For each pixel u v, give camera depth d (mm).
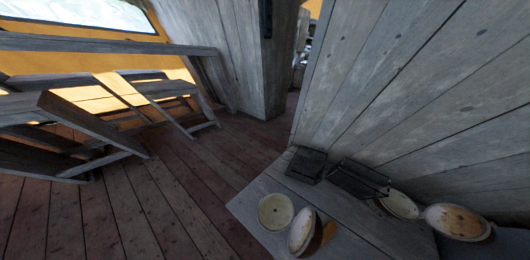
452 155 266
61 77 942
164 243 611
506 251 249
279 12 889
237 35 988
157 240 622
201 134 1393
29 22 1032
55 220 663
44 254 557
